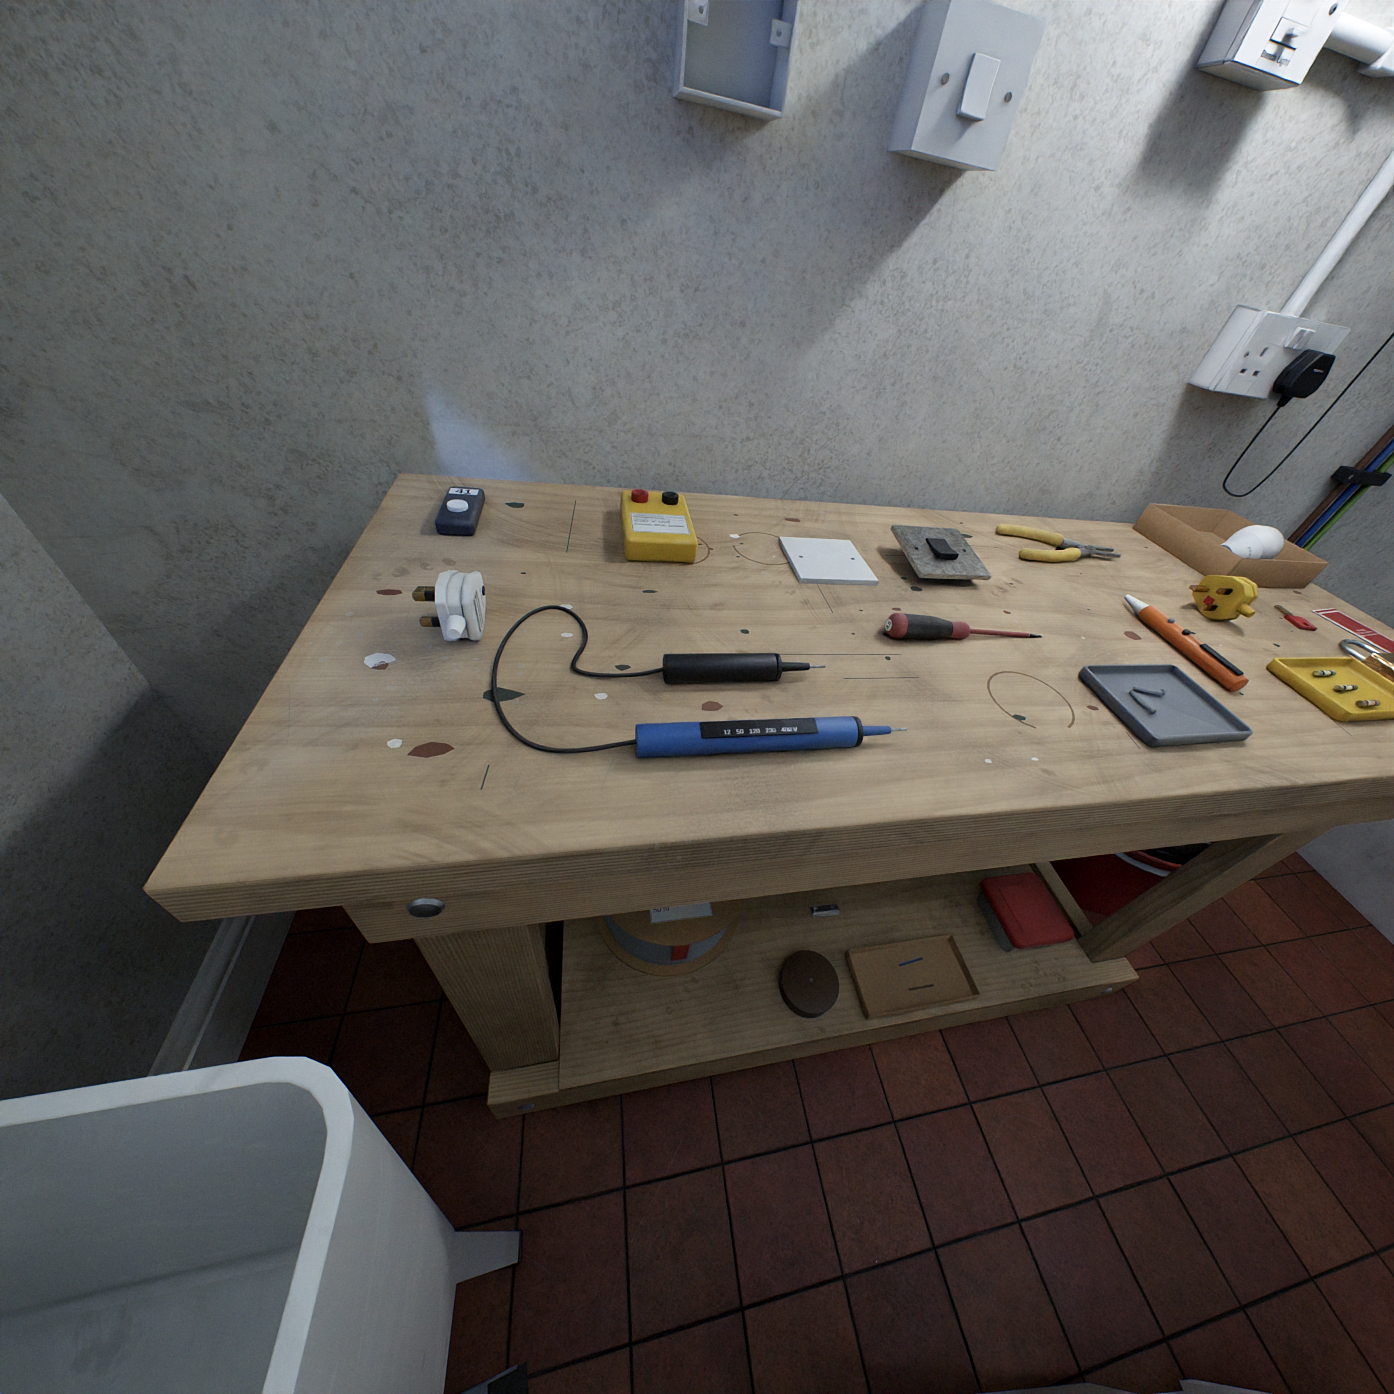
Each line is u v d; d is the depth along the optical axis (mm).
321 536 632
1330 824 567
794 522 642
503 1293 718
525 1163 814
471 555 484
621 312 540
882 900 978
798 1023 808
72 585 616
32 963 565
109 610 643
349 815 285
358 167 439
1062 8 455
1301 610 682
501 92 427
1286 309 657
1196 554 724
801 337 586
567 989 794
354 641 381
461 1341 684
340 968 964
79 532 581
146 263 453
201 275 465
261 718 322
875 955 899
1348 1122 1033
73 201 423
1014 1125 946
